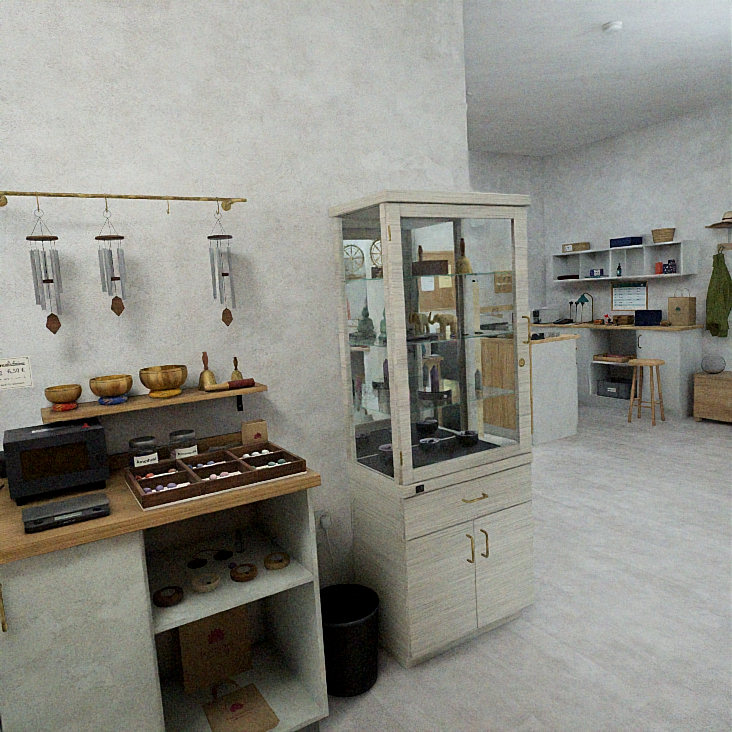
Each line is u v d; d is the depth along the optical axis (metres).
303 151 2.176
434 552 2.125
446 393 2.274
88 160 1.808
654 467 4.289
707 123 5.471
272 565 1.824
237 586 1.736
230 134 2.030
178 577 1.814
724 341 5.569
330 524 2.326
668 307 5.821
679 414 5.646
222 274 1.917
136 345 1.925
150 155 1.900
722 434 5.039
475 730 1.867
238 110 2.037
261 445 1.952
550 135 6.136
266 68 2.077
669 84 4.697
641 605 2.515
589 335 6.436
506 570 2.328
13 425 1.761
